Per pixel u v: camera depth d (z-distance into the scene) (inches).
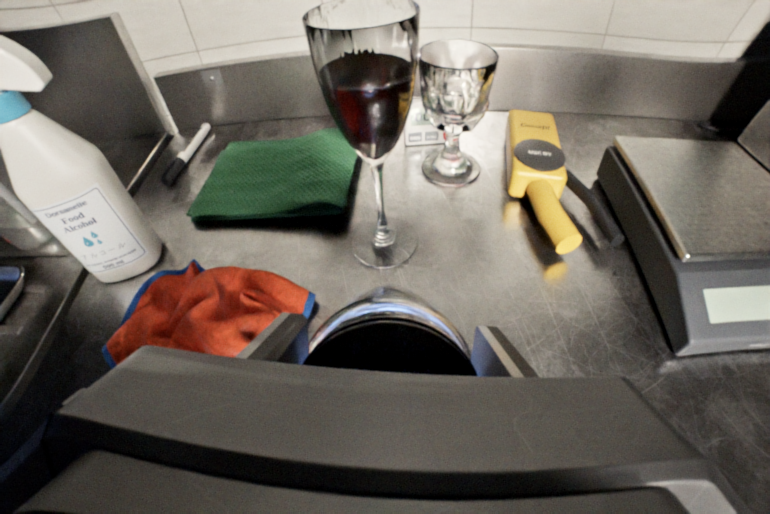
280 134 21.17
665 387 10.46
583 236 14.82
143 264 14.84
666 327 11.48
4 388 11.99
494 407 2.05
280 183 17.18
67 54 18.30
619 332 11.94
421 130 18.72
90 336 13.22
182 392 1.97
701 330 10.22
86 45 17.96
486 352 4.25
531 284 13.55
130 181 19.71
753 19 16.35
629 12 16.64
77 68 18.99
